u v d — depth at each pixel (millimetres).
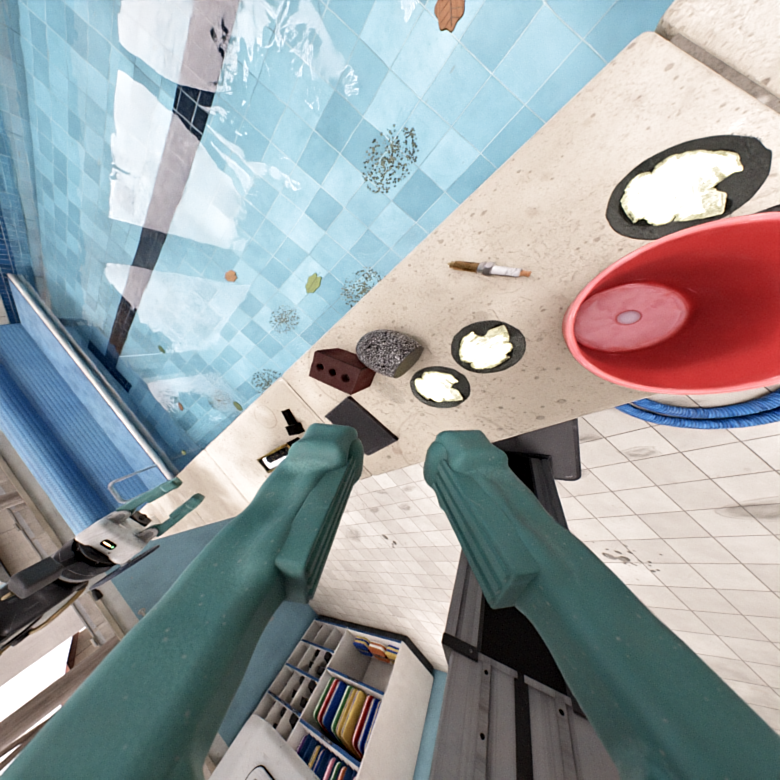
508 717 290
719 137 146
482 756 265
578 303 131
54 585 257
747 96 138
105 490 1607
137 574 2341
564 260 198
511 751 267
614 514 1001
